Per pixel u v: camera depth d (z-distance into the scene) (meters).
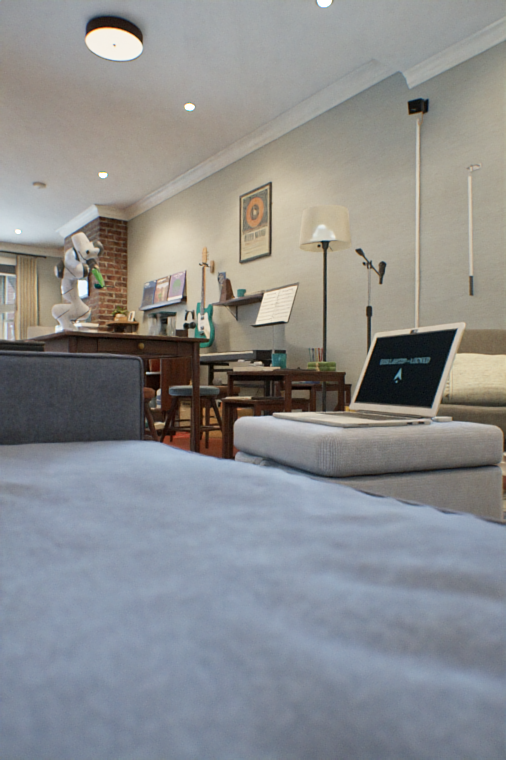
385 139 3.714
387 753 0.175
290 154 4.509
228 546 0.407
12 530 0.422
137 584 0.336
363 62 3.718
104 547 0.404
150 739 0.181
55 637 0.253
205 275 5.390
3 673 0.217
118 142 5.000
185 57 3.671
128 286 7.096
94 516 0.484
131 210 6.909
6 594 0.303
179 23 3.320
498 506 1.182
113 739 0.180
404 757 0.172
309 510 0.505
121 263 7.074
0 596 0.299
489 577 0.326
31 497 0.534
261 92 4.114
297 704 0.204
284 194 4.570
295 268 4.455
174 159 5.381
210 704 0.205
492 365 2.554
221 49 3.580
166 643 0.251
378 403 1.361
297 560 0.369
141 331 6.779
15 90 4.104
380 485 1.060
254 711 0.205
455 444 1.127
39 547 0.391
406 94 3.575
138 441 1.064
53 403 1.017
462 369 2.582
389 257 3.683
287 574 0.342
